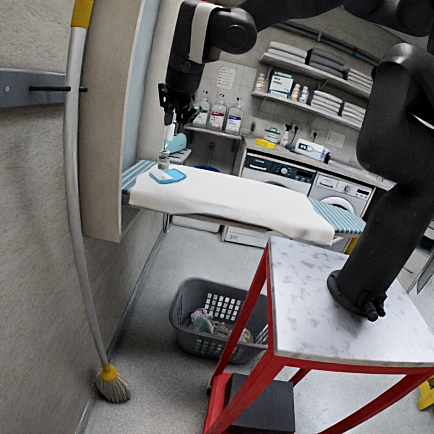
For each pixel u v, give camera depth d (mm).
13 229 313
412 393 972
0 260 287
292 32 1726
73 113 294
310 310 336
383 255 307
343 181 1823
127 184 611
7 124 248
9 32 182
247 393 335
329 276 412
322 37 1726
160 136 850
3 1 147
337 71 1685
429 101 213
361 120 1903
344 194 1877
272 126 2183
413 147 228
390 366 266
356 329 312
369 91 1693
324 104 1859
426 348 285
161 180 653
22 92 240
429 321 1607
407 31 267
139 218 1164
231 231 2073
